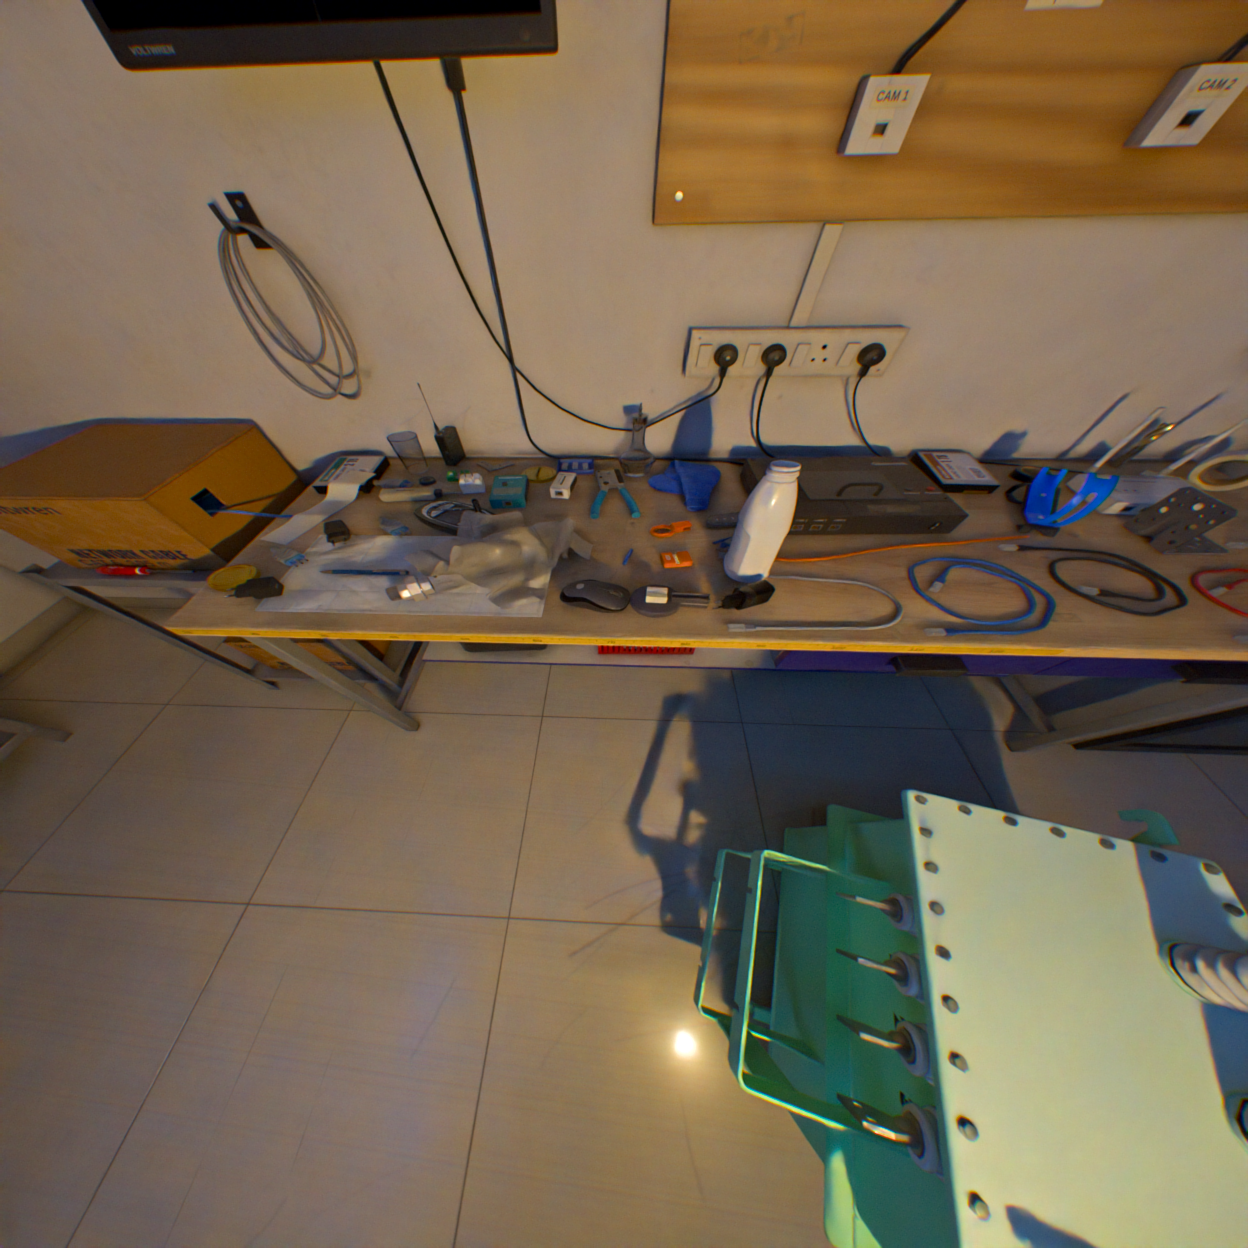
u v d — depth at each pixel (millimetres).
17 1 435
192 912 950
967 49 429
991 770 1142
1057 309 639
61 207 580
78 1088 766
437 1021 819
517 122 494
